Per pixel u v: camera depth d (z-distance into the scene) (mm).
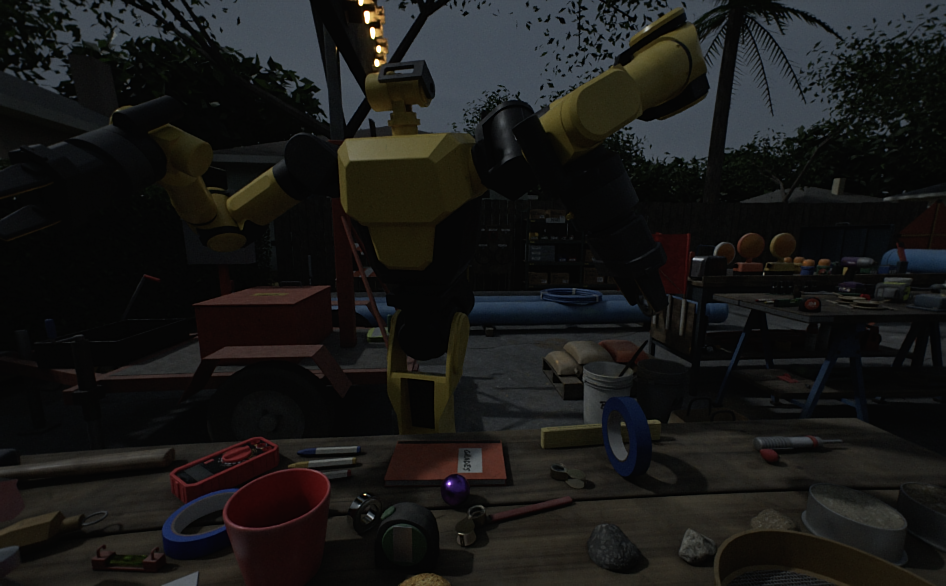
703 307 2922
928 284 3056
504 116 764
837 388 2405
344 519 556
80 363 1933
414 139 744
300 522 421
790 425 837
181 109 681
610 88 468
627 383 2436
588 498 606
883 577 387
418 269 824
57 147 552
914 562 505
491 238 7106
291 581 438
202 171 724
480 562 484
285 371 1936
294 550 427
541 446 749
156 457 668
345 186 781
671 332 3265
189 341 2789
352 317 2622
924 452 751
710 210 7905
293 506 507
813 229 6296
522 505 586
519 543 514
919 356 3152
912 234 7583
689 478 652
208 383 2134
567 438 742
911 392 2393
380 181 757
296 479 506
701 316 2933
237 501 460
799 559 417
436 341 900
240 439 1990
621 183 491
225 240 904
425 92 746
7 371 2415
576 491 618
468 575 466
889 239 5269
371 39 2738
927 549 527
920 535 542
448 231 794
